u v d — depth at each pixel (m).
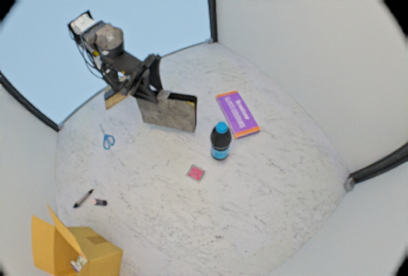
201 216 0.372
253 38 0.504
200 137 0.477
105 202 0.399
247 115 0.469
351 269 0.070
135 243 0.348
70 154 0.525
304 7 0.198
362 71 0.160
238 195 0.385
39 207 0.295
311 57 0.315
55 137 0.586
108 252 0.278
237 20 0.498
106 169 0.466
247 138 0.457
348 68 0.204
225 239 0.336
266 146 0.437
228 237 0.338
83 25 0.189
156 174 0.439
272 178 0.392
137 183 0.432
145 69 0.269
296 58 0.378
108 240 0.351
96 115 0.604
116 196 0.419
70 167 0.492
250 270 0.283
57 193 0.441
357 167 0.294
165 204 0.396
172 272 0.303
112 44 0.180
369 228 0.103
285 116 0.477
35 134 0.404
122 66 0.256
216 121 0.497
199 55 0.702
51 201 0.389
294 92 0.488
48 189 0.401
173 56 0.730
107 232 0.364
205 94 0.558
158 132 0.505
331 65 0.259
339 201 0.311
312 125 0.448
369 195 0.176
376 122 0.174
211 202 0.386
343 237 0.168
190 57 0.701
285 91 0.531
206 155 0.448
